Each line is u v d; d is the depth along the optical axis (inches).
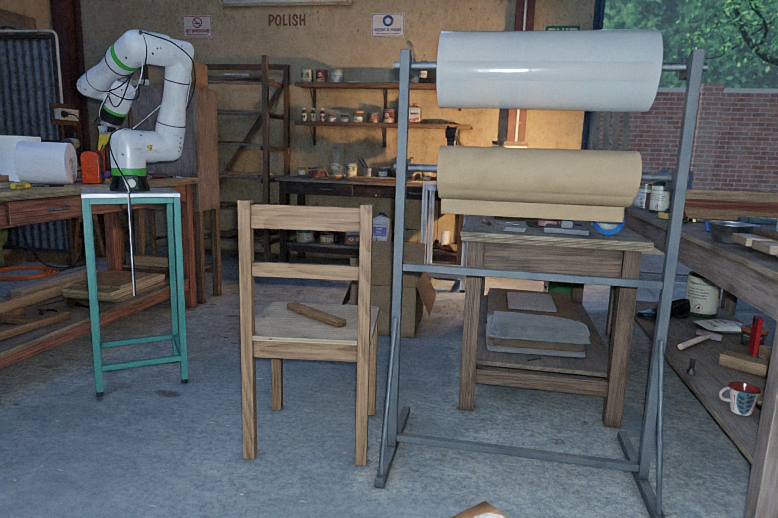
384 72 195.71
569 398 95.15
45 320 99.23
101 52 214.28
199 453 74.38
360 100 199.09
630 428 85.24
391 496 66.47
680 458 77.11
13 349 88.81
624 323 82.08
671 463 75.76
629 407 92.45
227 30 203.46
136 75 213.33
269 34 200.84
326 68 199.25
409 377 101.79
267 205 67.16
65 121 172.37
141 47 83.14
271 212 67.30
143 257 146.48
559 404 92.71
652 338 101.62
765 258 61.06
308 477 69.76
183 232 137.22
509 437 81.31
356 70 197.40
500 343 94.17
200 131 137.86
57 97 170.23
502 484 69.64
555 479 71.09
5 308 106.39
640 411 91.12
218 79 194.47
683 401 95.45
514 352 93.65
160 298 128.00
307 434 80.26
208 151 142.28
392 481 69.50
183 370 95.48
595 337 103.46
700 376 84.27
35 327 97.43
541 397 95.18
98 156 104.93
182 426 81.36
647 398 68.31
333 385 97.25
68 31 211.00
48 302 114.27
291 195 210.54
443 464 73.68
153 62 86.29
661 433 64.13
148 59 85.14
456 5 187.21
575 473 72.60
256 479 68.98
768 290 55.53
